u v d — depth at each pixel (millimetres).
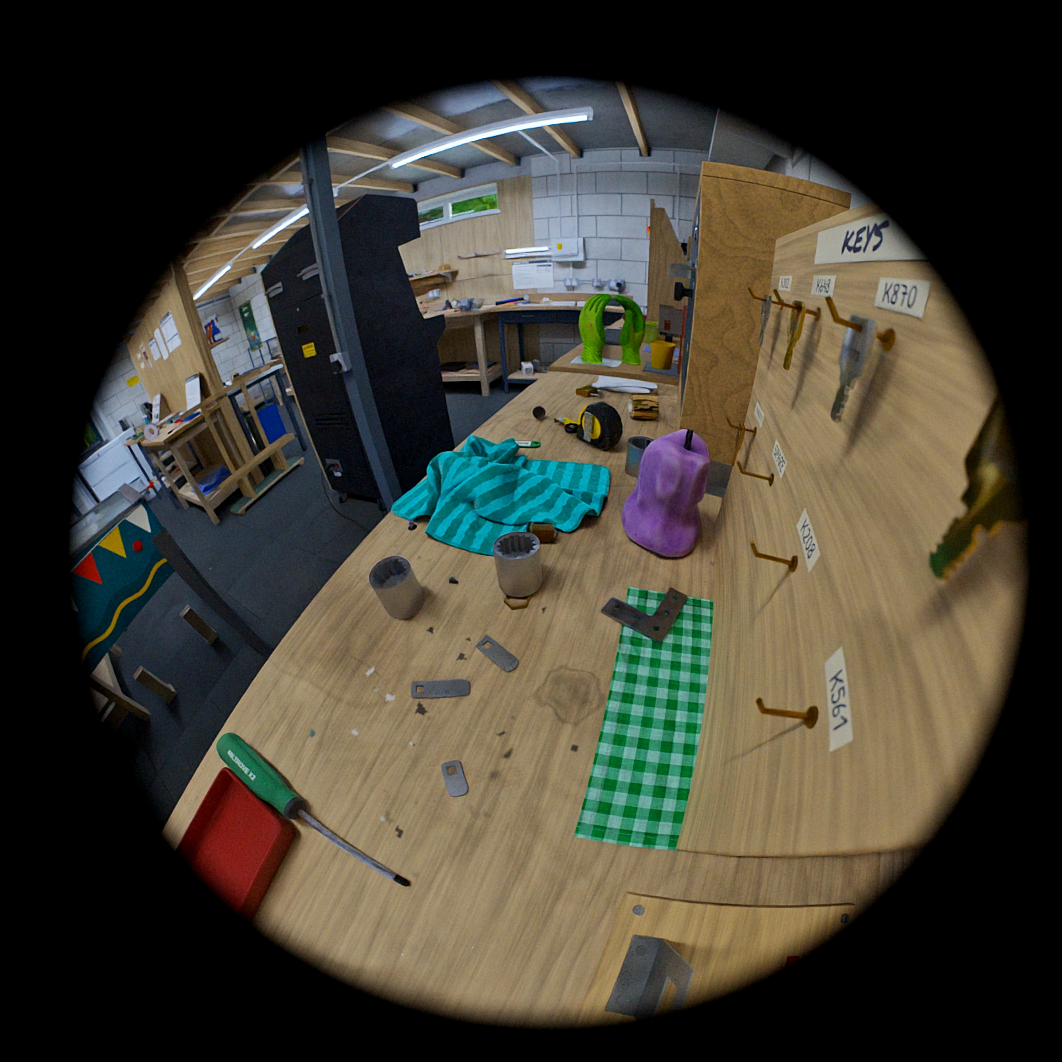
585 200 2004
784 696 120
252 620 1365
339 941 108
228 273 2647
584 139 1437
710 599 317
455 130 1124
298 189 1359
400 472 1857
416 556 373
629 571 347
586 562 358
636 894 140
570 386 754
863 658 74
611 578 342
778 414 192
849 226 70
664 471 307
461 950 118
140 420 2770
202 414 1630
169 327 1300
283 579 1569
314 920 115
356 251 1014
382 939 116
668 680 260
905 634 58
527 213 2209
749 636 188
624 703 249
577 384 764
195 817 132
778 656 139
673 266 370
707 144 1249
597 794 200
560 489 396
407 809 190
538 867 164
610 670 272
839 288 93
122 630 523
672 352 824
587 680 267
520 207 2173
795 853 65
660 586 332
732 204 202
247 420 2236
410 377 1696
